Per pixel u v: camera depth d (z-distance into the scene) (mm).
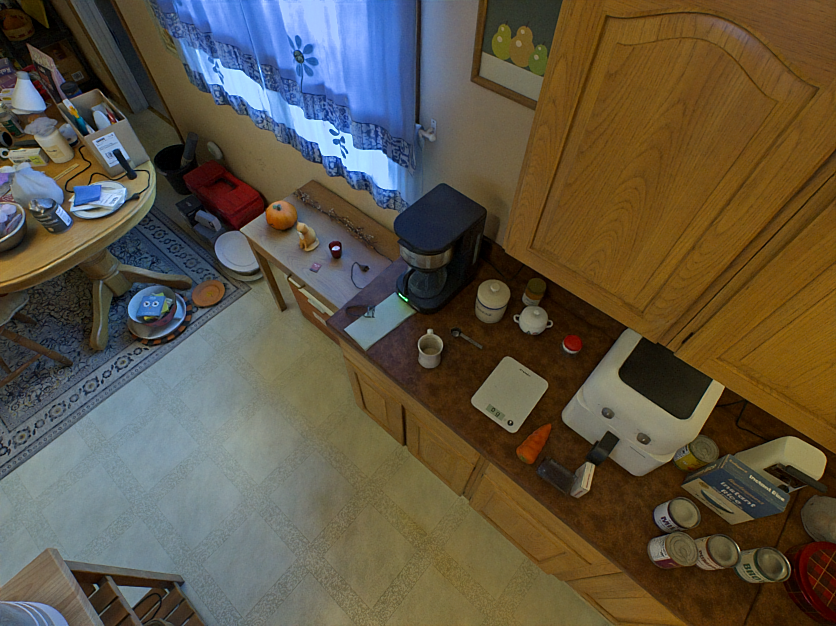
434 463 1961
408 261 1447
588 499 1300
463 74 1317
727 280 837
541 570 1999
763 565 1114
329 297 1954
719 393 1140
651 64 675
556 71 779
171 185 3264
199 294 2814
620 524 1264
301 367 2549
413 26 1223
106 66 3522
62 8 3366
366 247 2079
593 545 1255
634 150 777
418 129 1497
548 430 1375
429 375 1516
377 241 2124
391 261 2055
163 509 2152
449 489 2187
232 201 2928
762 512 1137
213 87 2308
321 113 1765
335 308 1987
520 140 1330
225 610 1931
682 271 865
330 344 2627
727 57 608
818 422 878
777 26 555
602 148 814
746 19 570
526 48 1125
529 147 945
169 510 2150
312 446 2307
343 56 1467
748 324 842
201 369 2549
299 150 2167
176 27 2120
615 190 851
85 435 2351
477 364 1536
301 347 2619
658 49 656
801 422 902
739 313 840
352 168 1918
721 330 891
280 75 1777
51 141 2250
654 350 1187
